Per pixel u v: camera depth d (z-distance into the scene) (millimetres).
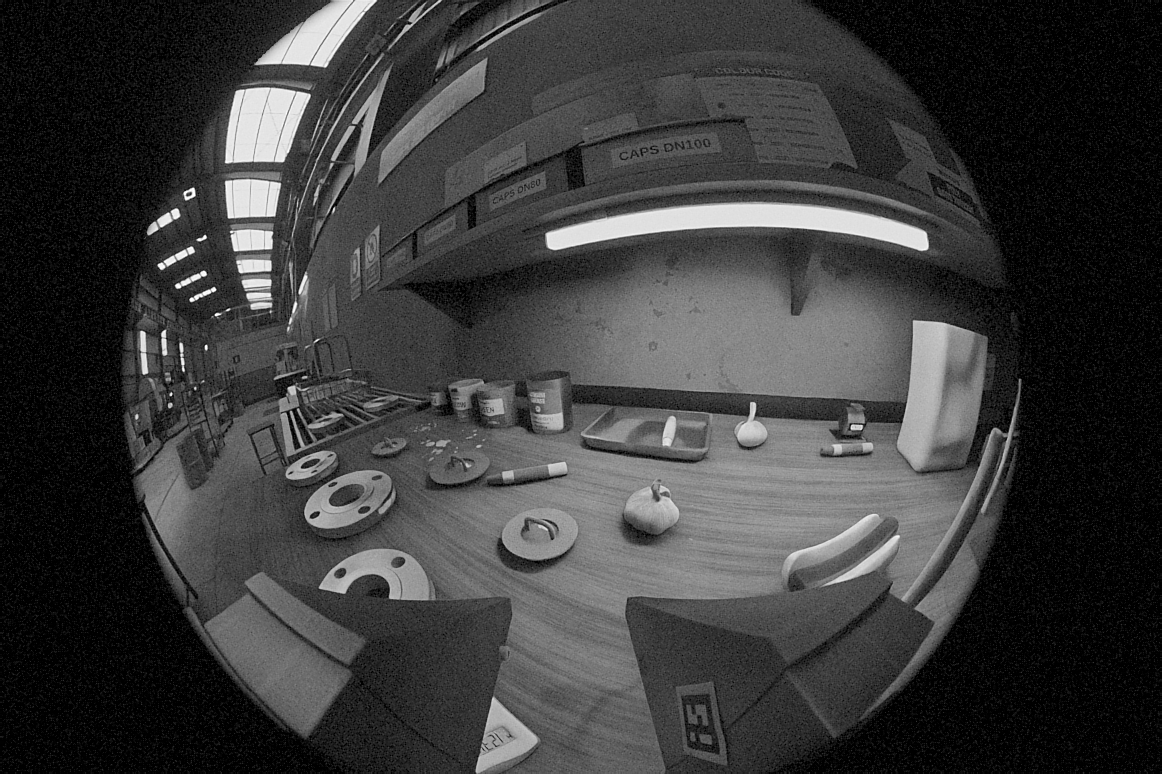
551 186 290
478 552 239
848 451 275
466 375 829
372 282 1191
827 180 134
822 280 326
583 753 51
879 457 241
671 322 495
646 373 546
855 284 289
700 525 248
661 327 507
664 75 313
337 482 313
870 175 111
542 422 517
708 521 251
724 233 374
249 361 5436
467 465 399
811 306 351
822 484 247
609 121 415
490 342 740
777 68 172
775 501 251
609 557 227
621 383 580
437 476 360
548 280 601
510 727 66
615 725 71
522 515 280
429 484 364
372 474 342
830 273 313
